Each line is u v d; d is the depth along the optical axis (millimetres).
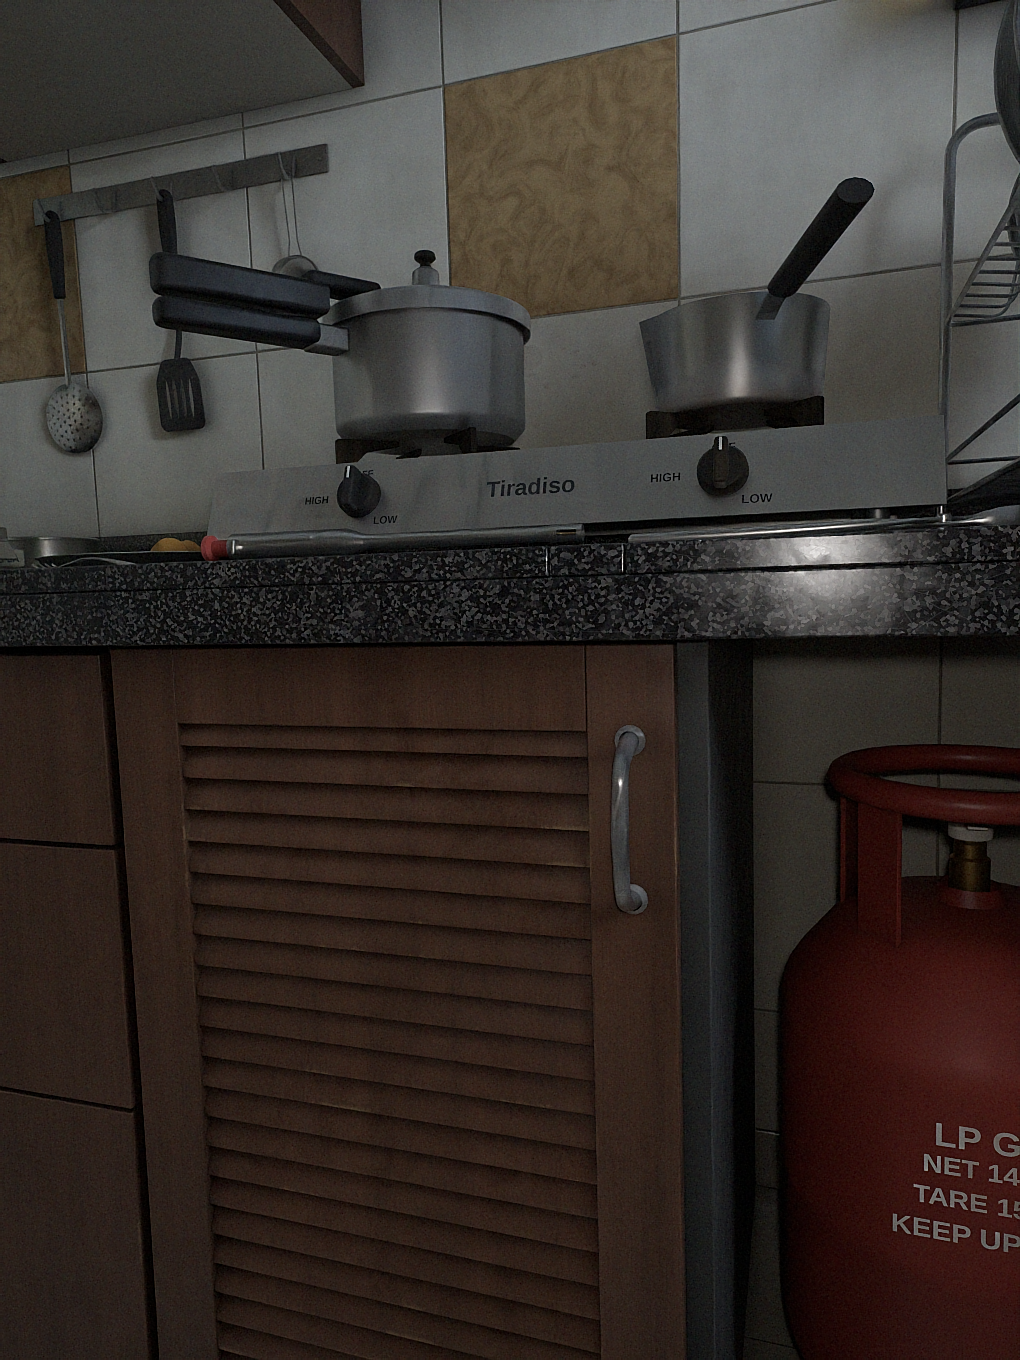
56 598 715
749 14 1058
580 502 707
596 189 1131
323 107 1230
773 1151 1188
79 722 752
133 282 1350
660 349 796
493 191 1171
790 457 665
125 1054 774
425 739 662
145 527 1390
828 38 1036
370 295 811
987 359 1020
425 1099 697
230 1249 769
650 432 777
